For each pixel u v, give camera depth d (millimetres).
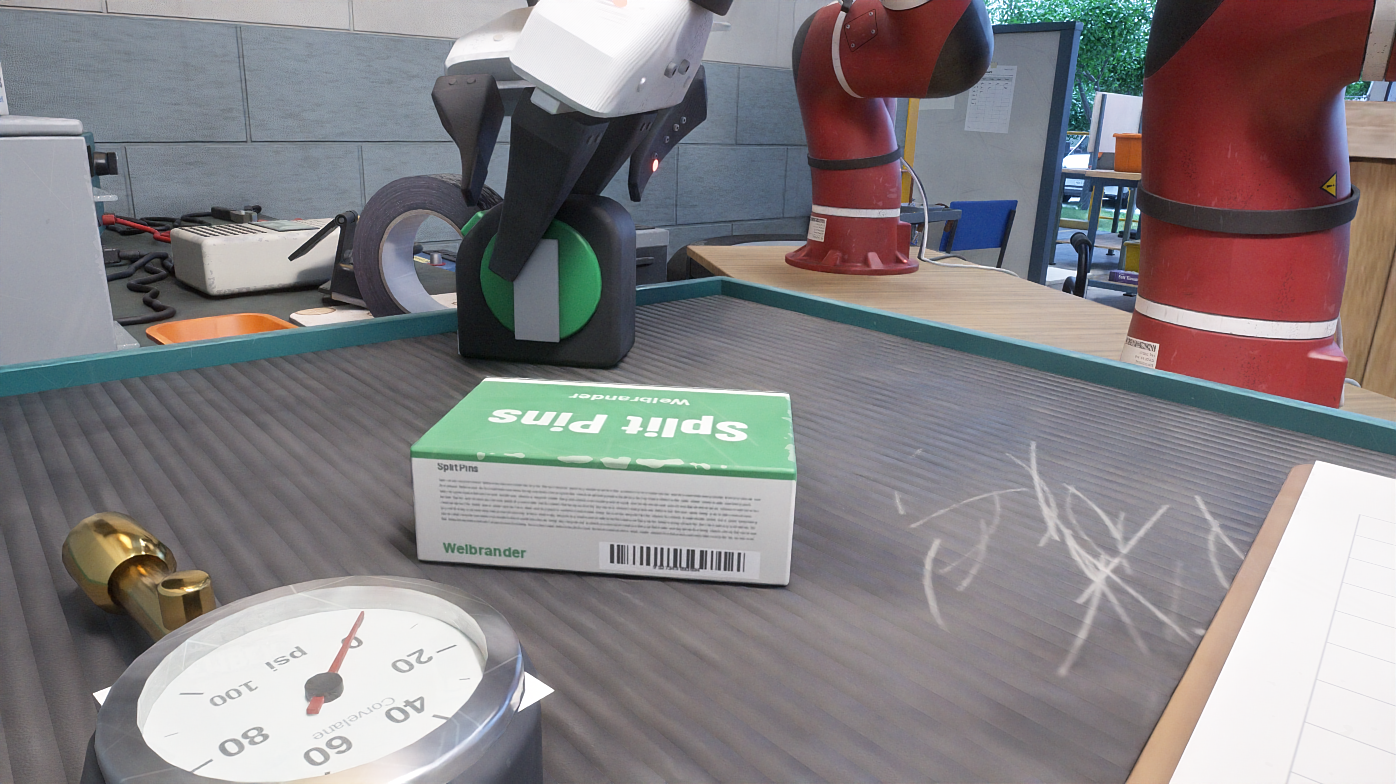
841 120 1271
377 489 255
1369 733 152
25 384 329
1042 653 184
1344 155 580
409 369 375
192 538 221
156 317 742
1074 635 191
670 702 165
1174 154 598
